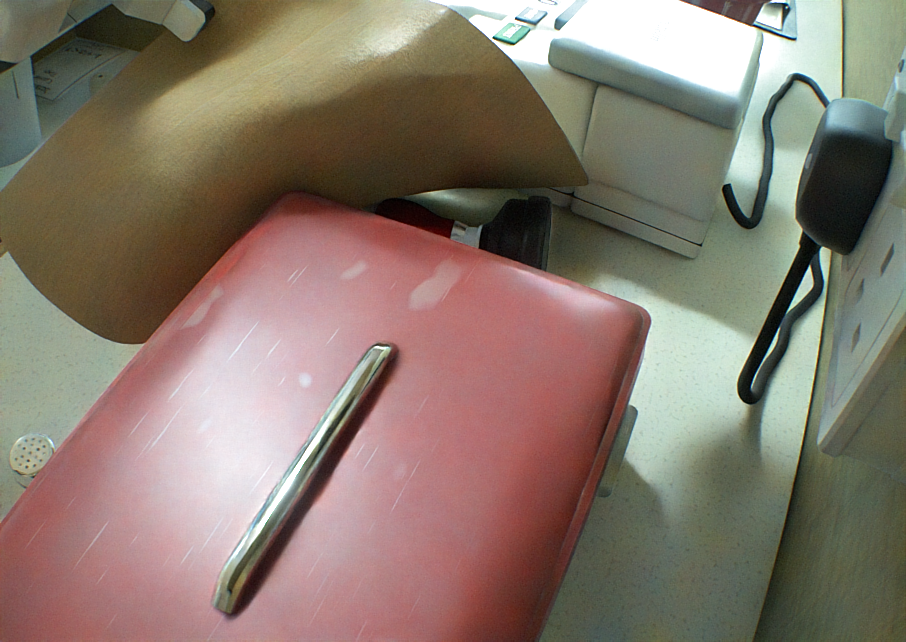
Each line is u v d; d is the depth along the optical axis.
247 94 0.317
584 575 0.310
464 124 0.335
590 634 0.292
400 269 0.304
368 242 0.313
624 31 0.410
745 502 0.338
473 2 0.553
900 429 0.190
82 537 0.214
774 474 0.349
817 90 0.621
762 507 0.336
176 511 0.225
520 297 0.298
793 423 0.371
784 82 0.621
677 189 0.418
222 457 0.240
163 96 0.344
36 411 0.340
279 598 0.210
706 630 0.294
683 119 0.390
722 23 0.439
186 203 0.315
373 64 0.313
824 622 0.228
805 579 0.273
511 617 0.213
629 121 0.405
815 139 0.263
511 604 0.215
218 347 0.270
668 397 0.378
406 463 0.245
